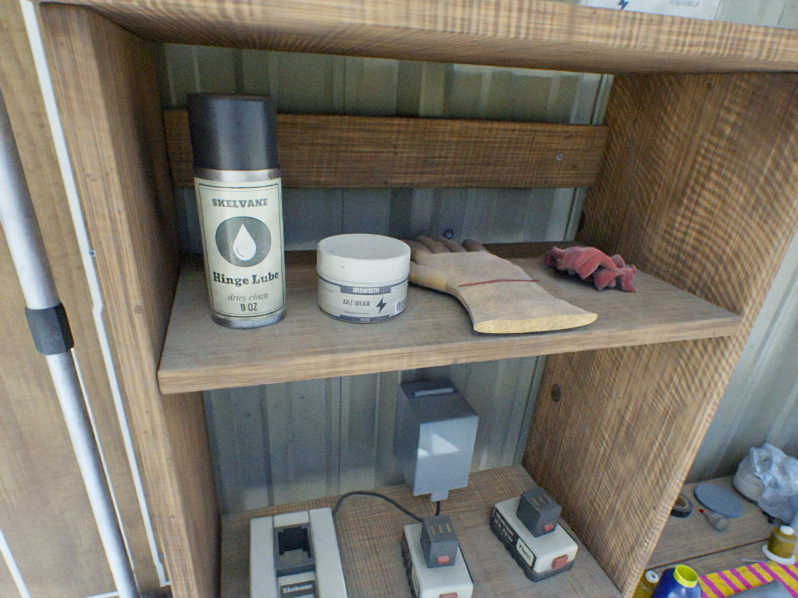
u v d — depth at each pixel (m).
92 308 0.570
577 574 0.719
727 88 0.488
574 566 0.731
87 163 0.279
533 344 0.431
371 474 0.889
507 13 0.287
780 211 0.450
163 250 0.436
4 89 0.457
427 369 0.813
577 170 0.657
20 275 0.447
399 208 0.657
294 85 0.568
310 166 0.562
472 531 0.780
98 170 0.282
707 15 0.405
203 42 0.453
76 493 0.677
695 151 0.527
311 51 0.496
